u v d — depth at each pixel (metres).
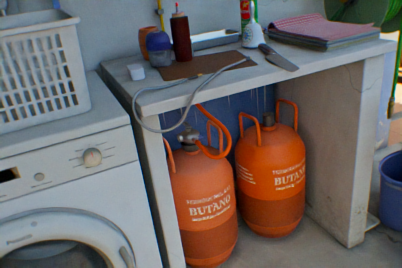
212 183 1.306
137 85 1.000
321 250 1.521
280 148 1.411
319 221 1.646
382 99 2.036
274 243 1.587
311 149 1.548
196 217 1.337
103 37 1.284
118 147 0.854
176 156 1.382
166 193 1.014
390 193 1.512
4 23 1.006
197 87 0.897
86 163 0.814
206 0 1.394
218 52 1.233
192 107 1.541
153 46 1.099
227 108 1.618
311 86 1.430
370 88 1.208
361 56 1.082
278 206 1.497
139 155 1.065
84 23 1.242
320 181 1.553
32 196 0.814
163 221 1.046
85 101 0.869
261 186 1.465
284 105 1.643
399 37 1.467
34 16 1.034
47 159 0.793
